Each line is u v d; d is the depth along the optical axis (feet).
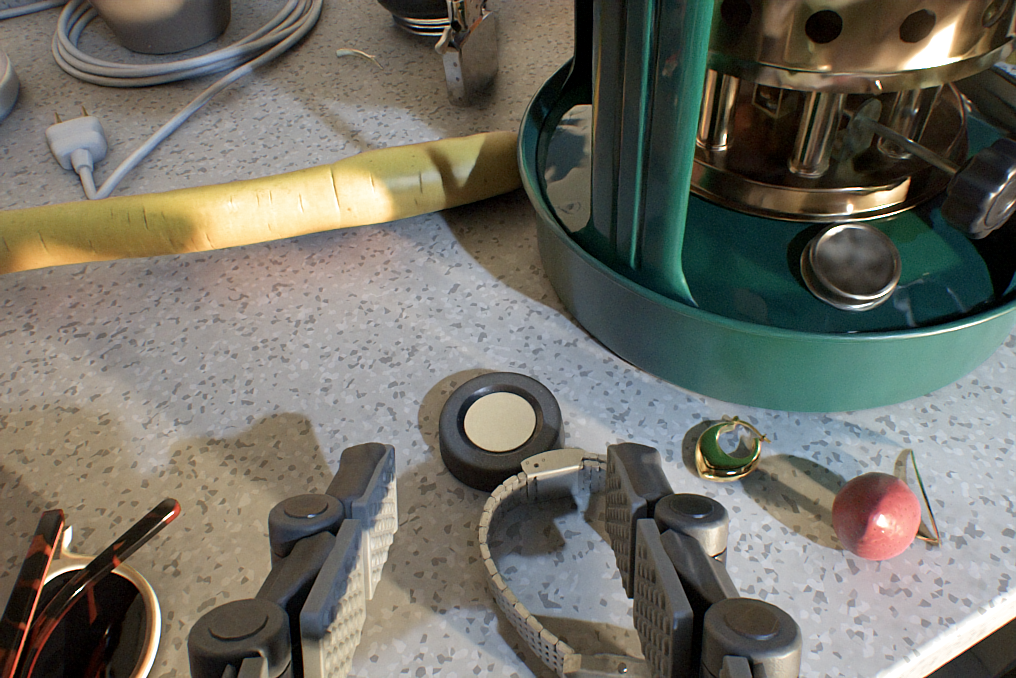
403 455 0.833
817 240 0.764
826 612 0.695
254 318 0.984
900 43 0.640
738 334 0.770
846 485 0.705
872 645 0.674
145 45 1.443
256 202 1.001
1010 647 3.043
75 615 0.717
